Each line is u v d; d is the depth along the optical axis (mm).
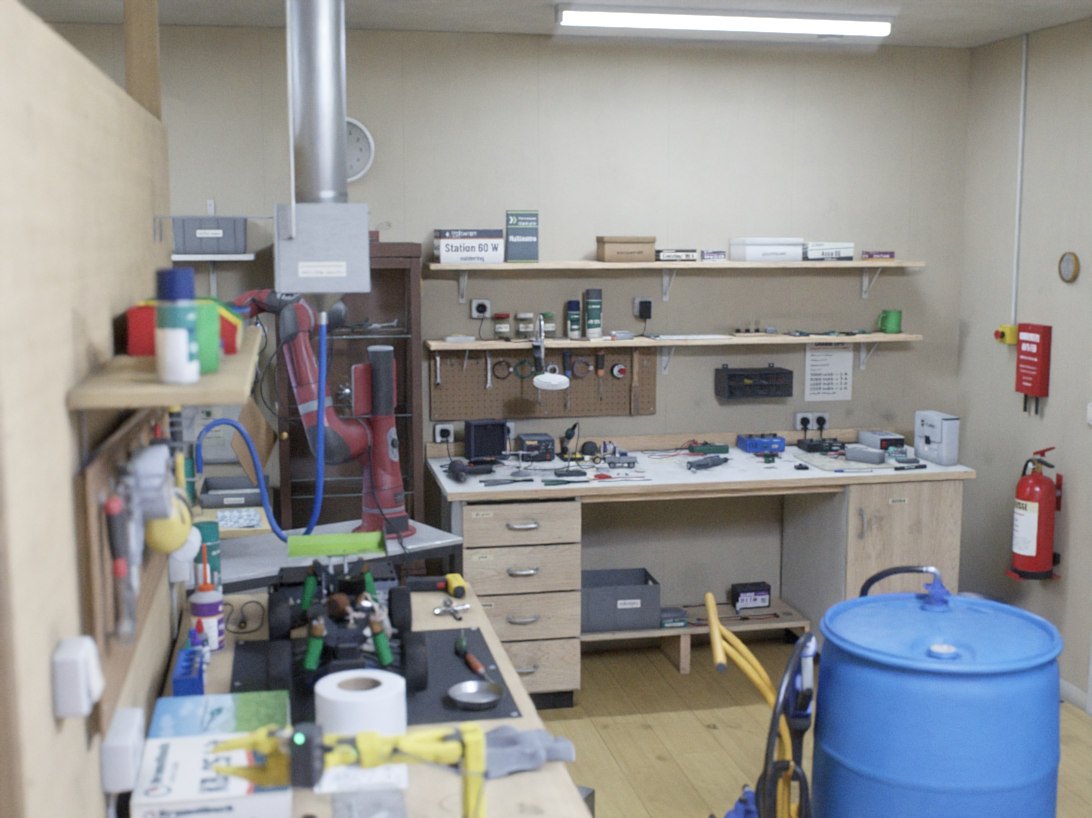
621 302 5265
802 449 5309
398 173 5018
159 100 3073
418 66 4978
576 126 5131
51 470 1493
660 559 5450
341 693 2229
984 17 4598
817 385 5472
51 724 1441
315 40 2774
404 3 4336
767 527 5527
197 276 4921
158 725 2105
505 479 4675
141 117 2553
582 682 5070
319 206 2785
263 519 4530
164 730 2084
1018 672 2597
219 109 4854
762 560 5543
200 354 1782
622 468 4940
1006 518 5249
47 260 1504
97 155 1933
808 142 5330
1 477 1251
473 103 5039
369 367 4140
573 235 5188
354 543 2861
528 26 4847
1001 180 5211
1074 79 4701
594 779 4178
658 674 5160
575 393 5243
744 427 5444
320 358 2922
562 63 5086
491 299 5157
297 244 2787
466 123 5044
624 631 5086
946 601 2952
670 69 5174
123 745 1790
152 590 2304
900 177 5431
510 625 4640
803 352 5451
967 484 5549
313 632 2401
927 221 5482
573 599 4674
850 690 2700
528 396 5206
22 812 1299
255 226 4938
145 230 2577
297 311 4039
